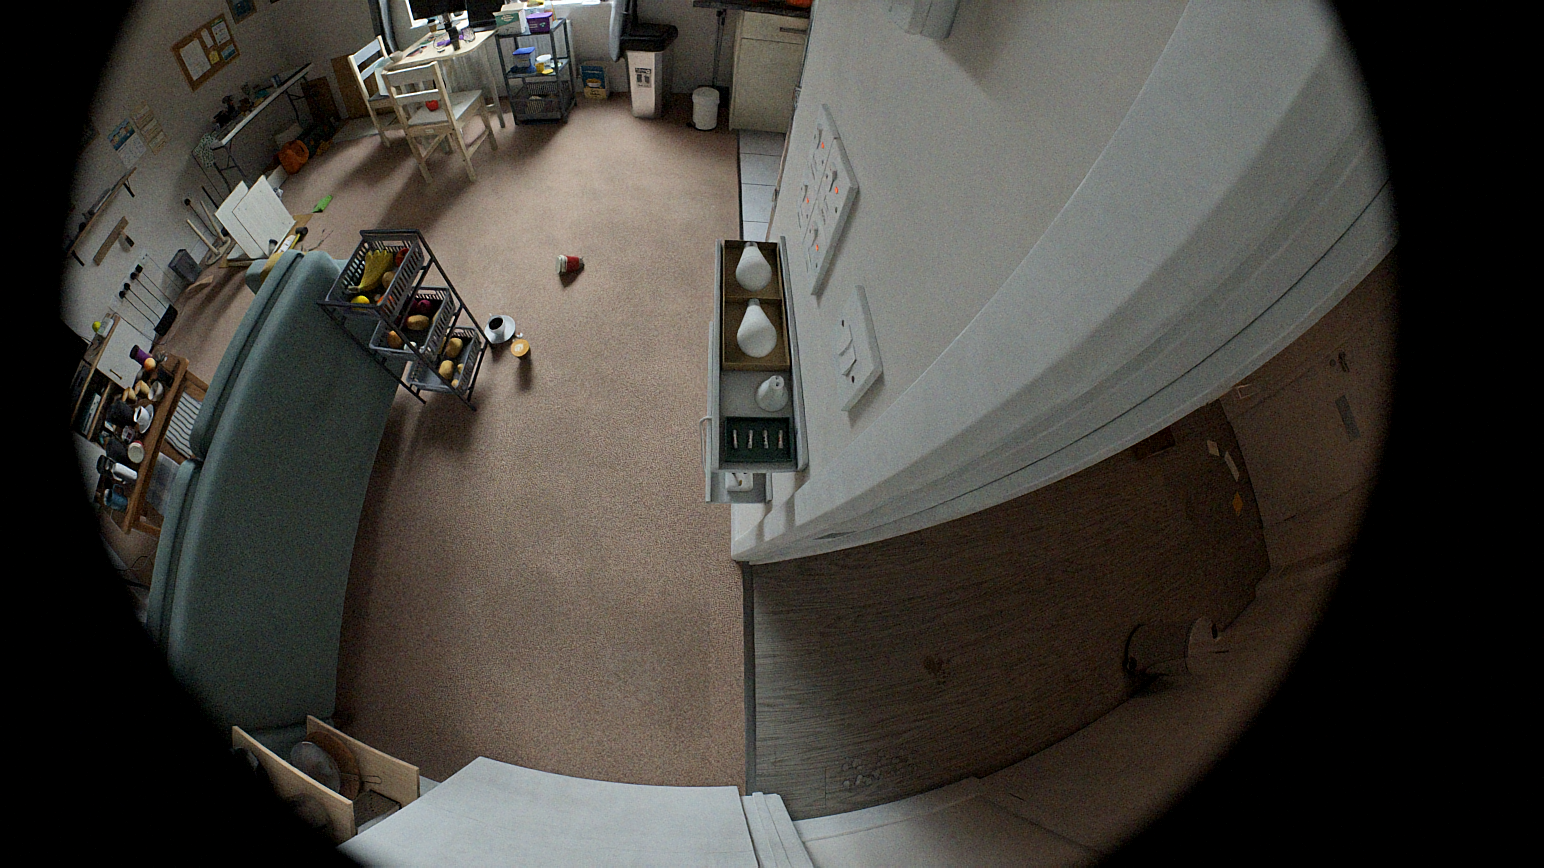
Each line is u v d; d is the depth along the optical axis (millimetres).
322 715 501
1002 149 177
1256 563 1004
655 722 891
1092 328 110
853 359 359
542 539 1216
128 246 955
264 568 538
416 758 626
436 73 1678
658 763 801
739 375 608
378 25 2145
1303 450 976
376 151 2488
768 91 2549
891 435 260
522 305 1782
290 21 1928
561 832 440
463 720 772
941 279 240
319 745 377
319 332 896
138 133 878
